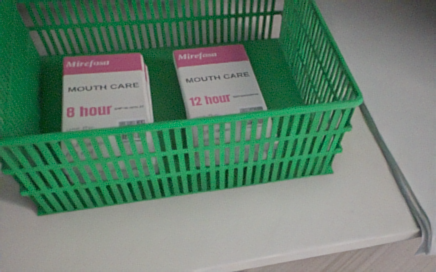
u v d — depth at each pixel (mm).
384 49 677
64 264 451
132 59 575
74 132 389
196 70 573
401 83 637
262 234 487
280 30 657
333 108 434
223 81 565
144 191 484
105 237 471
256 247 477
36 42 634
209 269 463
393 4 745
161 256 463
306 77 580
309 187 528
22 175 419
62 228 474
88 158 419
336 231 496
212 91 554
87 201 477
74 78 548
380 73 646
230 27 644
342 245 491
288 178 529
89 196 495
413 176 541
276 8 724
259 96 555
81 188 455
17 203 487
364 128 589
